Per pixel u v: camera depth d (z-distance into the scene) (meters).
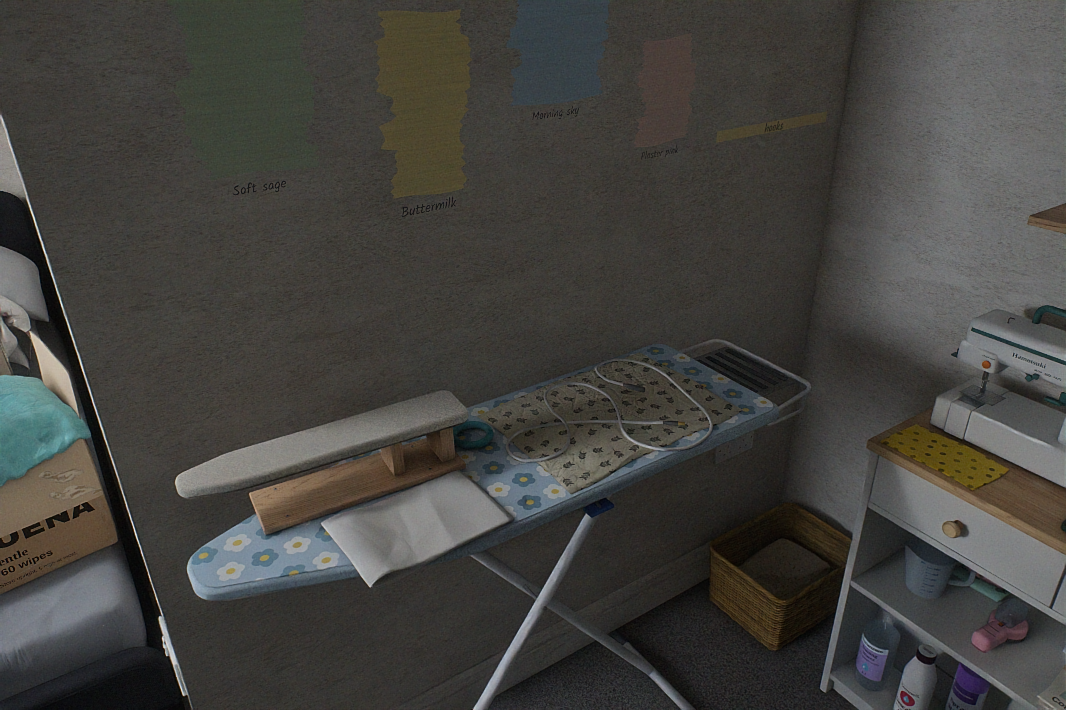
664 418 1.480
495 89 1.358
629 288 1.720
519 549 1.844
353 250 1.326
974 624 1.674
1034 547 1.405
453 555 1.177
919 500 1.582
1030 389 1.694
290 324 1.313
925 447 1.602
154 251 1.152
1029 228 1.607
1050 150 1.535
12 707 1.536
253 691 1.566
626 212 1.631
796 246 1.990
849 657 1.967
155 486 1.290
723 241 1.831
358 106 1.238
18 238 2.904
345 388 1.419
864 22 1.785
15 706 1.538
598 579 2.061
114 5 1.013
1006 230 1.646
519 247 1.514
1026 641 1.631
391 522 1.222
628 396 1.555
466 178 1.392
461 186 1.393
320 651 1.623
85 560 1.764
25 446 1.609
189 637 1.436
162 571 1.355
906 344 1.917
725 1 1.565
